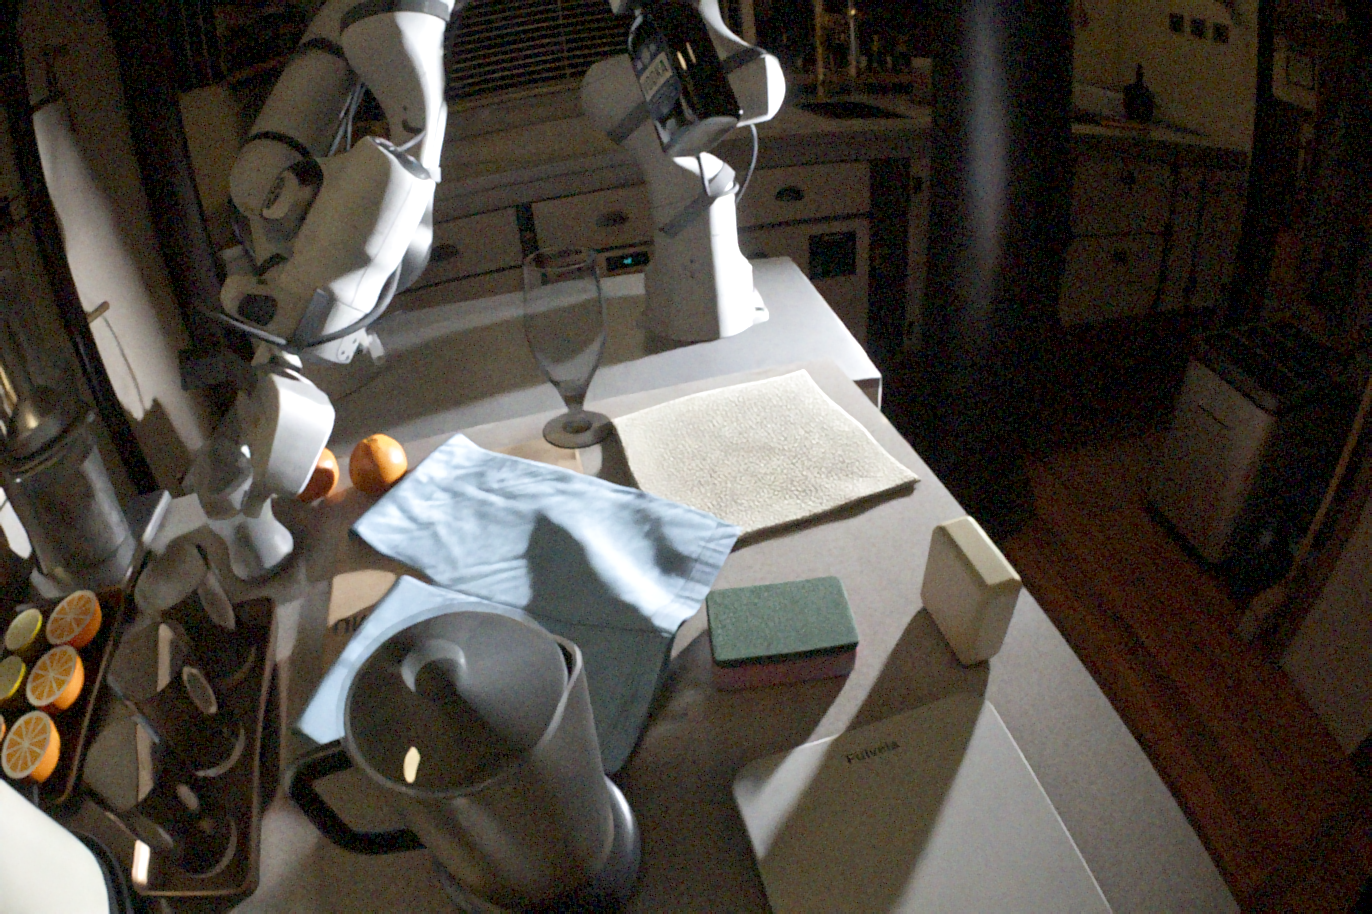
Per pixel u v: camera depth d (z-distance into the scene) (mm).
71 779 362
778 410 719
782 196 1583
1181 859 295
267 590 566
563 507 616
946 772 368
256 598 524
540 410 864
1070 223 1804
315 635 520
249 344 1489
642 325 1026
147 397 1152
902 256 1775
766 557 557
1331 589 1034
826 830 350
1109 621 1437
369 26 560
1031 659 443
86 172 910
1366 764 897
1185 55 1877
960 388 1529
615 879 325
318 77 728
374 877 353
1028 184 1209
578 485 642
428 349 1045
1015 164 1191
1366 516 921
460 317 1131
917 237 1732
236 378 505
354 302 520
